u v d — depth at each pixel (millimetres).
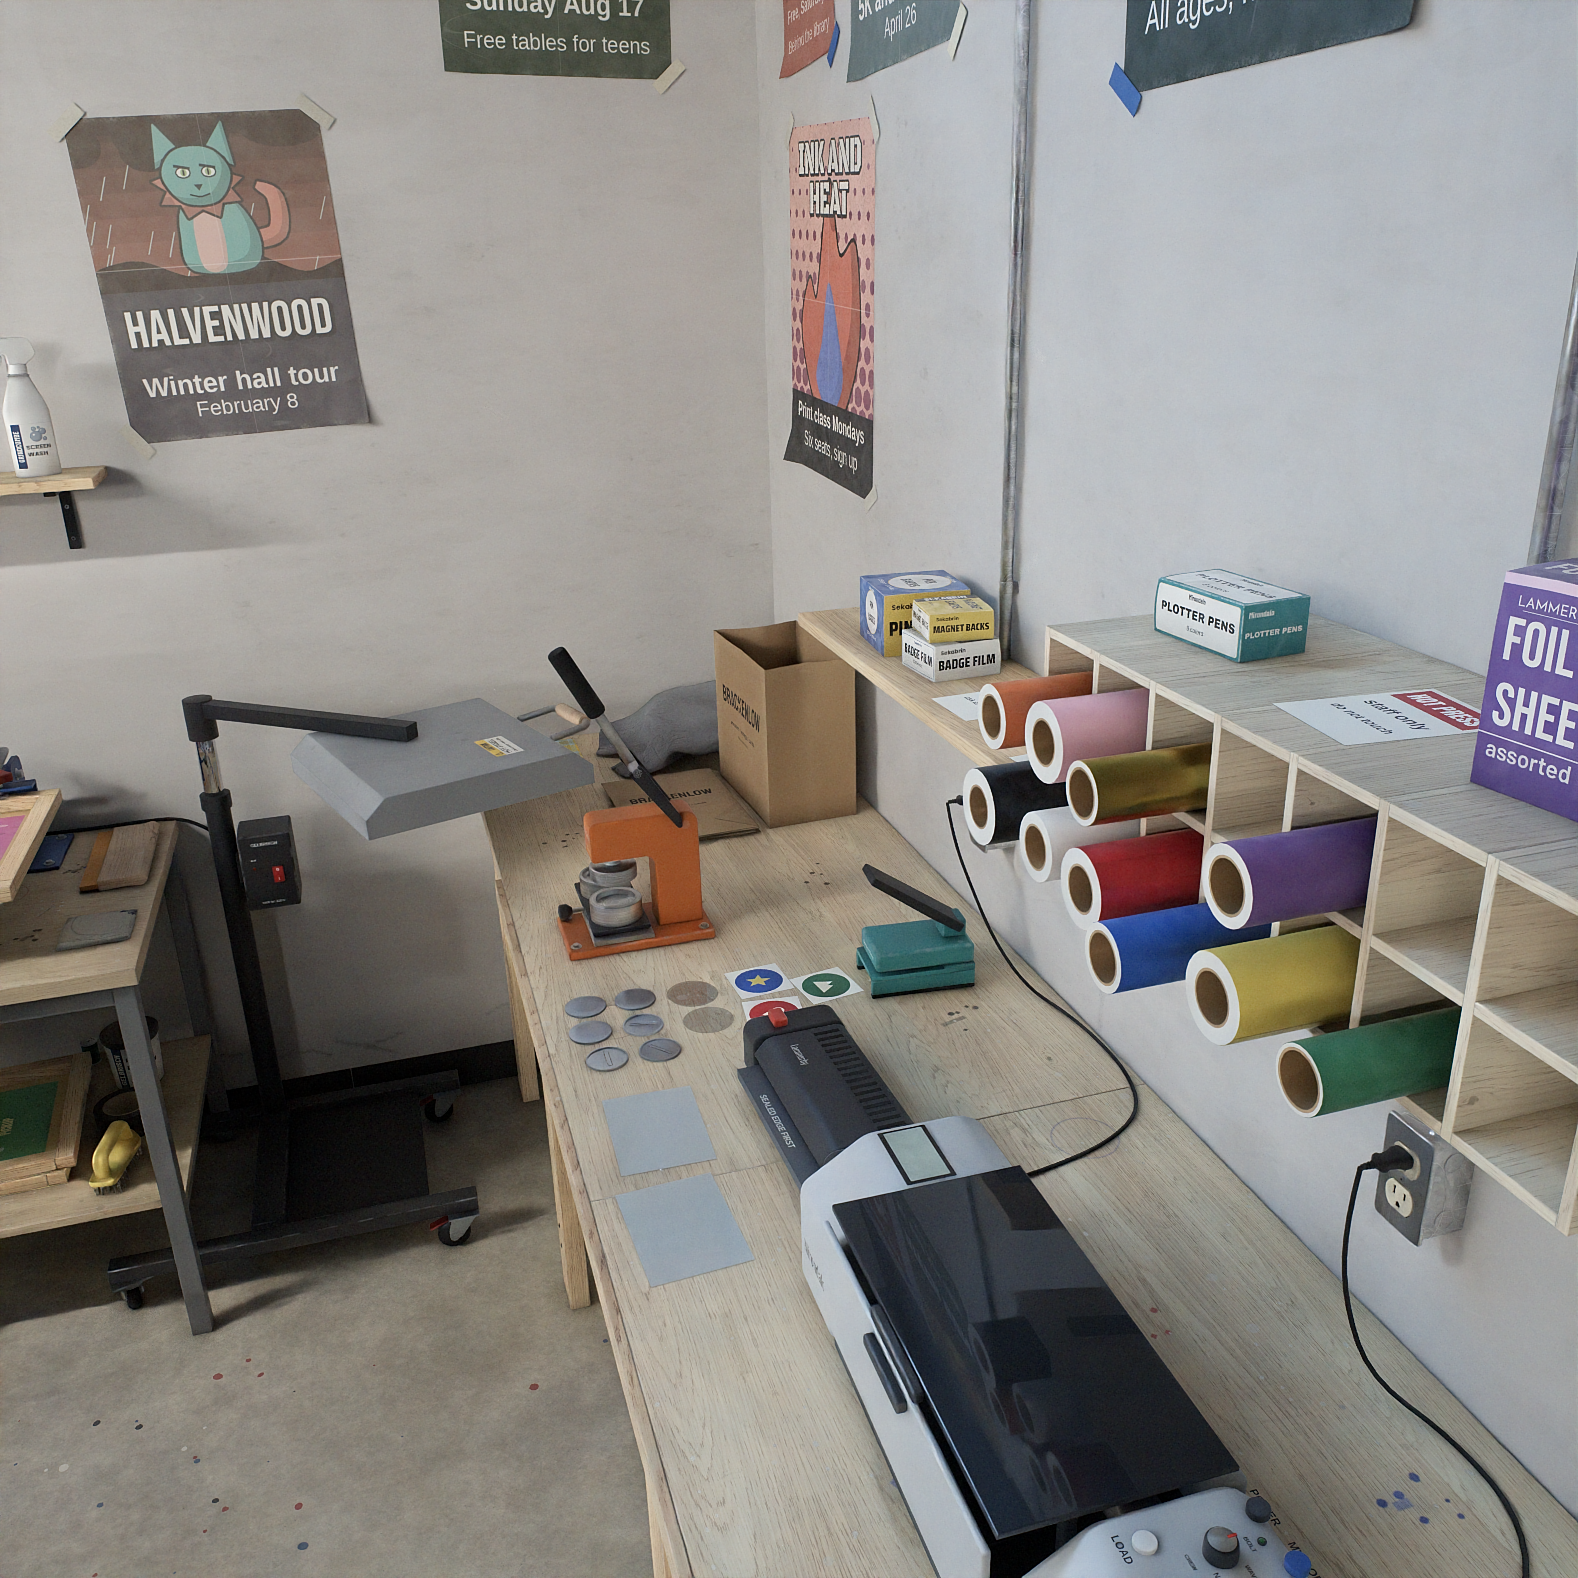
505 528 2858
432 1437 2291
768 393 2917
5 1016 2227
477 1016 3217
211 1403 2370
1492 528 1083
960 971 1952
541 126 2623
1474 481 1094
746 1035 1747
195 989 2938
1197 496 1463
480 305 2698
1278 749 967
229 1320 2557
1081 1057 1788
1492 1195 1178
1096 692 1207
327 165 2538
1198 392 1436
